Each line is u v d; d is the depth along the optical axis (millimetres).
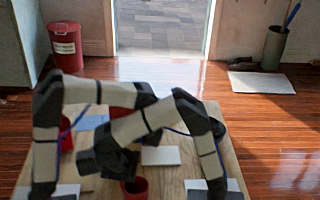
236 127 2761
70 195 1092
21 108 2683
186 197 1163
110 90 858
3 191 2032
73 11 3233
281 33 3359
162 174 1238
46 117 816
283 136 2727
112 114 1319
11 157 2255
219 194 1067
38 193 958
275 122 2872
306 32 3661
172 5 5014
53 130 859
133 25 4261
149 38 3999
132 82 916
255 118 2891
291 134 2758
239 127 2765
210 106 1630
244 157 2475
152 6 4890
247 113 2940
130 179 1007
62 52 3048
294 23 3579
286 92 3277
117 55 3566
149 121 849
